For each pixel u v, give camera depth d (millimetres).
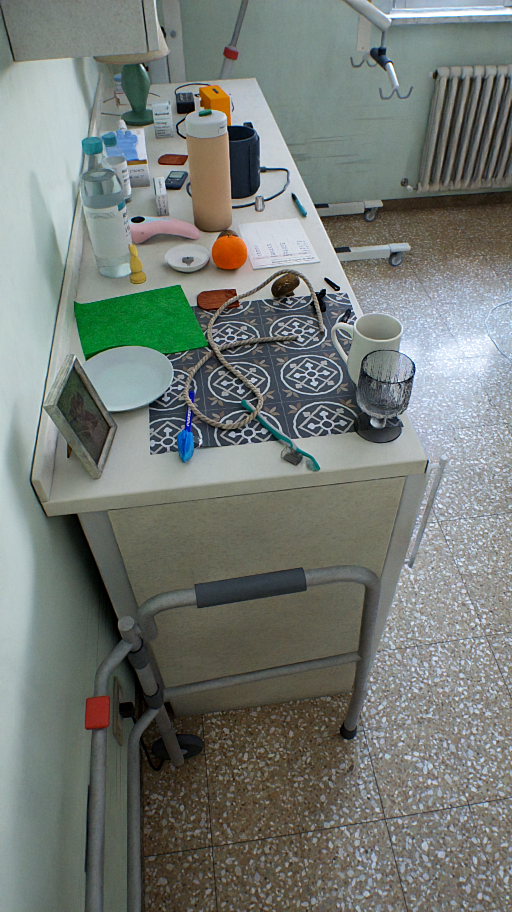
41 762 743
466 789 1402
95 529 968
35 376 919
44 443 876
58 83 1356
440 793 1397
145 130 1887
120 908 1065
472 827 1347
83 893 850
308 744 1480
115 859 1075
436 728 1499
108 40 971
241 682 1112
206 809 1385
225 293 1221
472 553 1850
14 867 617
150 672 1019
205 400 1006
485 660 1616
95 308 1197
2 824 601
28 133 1029
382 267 3011
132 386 1024
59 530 961
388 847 1325
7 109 911
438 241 3185
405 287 2881
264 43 2750
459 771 1429
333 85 2919
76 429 851
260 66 2817
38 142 1098
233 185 1503
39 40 958
